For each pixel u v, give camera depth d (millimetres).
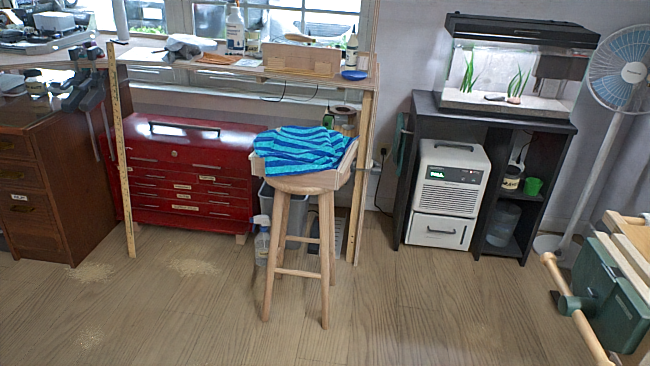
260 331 1553
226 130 1904
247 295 1707
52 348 1439
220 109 2133
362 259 1946
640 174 1832
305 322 1602
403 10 1818
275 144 1333
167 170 1861
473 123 1652
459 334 1595
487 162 1777
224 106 2122
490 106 1673
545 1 1735
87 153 1779
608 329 623
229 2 1768
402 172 2012
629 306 582
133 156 1805
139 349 1456
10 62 1483
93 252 1880
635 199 1847
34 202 1625
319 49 1542
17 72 1991
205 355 1450
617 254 665
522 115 1666
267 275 1500
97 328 1523
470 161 1779
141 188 1926
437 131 2063
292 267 1870
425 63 1914
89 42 1690
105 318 1564
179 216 1981
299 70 1567
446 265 1943
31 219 1670
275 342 1514
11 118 1514
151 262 1845
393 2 1807
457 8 1788
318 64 1536
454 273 1898
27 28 1748
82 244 1813
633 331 570
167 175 1874
